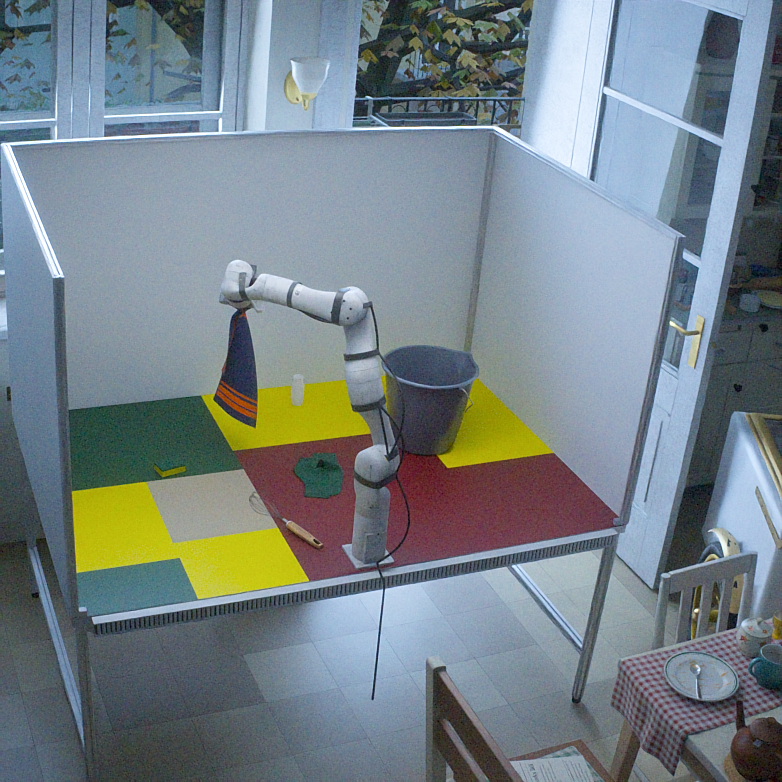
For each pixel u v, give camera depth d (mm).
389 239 4087
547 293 3862
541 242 3860
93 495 3451
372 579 3228
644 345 3395
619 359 3521
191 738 3585
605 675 4036
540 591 4080
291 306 3102
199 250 3826
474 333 4370
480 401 4219
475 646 4125
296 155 3810
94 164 3555
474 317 4351
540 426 3998
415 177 4018
